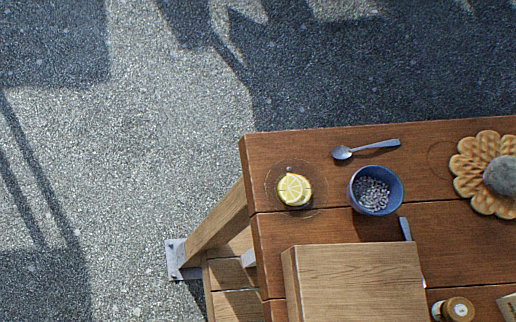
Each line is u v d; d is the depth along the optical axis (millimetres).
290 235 956
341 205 967
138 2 2082
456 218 956
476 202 952
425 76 1984
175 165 1925
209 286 1539
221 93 1986
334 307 863
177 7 2073
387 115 1951
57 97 1997
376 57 2006
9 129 1971
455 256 941
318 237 954
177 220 1878
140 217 1883
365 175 949
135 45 2039
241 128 1952
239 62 2013
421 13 2044
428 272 935
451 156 983
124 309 1811
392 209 912
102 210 1892
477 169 967
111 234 1872
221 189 1901
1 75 2022
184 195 1898
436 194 967
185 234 1866
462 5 2048
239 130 1951
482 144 978
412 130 996
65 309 1815
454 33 2022
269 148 994
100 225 1880
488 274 932
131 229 1874
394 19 2041
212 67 2011
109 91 1998
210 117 1965
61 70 2022
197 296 1815
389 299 864
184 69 2012
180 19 2061
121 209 1892
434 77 1982
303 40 2029
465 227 952
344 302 865
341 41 2024
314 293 869
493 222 953
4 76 2021
